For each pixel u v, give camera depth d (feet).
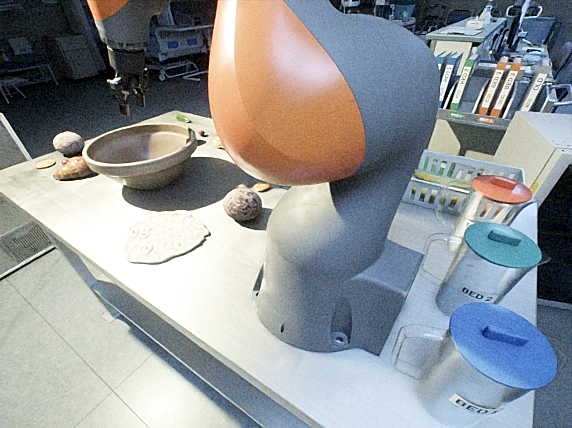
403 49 0.795
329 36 0.733
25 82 15.853
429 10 22.774
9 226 5.051
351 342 1.430
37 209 2.450
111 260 1.966
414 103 0.831
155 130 2.971
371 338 1.393
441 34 6.128
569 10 18.740
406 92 0.801
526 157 3.807
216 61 0.810
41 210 2.438
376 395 1.284
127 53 2.126
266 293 1.496
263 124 0.753
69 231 2.214
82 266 3.892
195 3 23.440
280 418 2.800
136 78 2.378
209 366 3.208
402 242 2.074
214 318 1.606
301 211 1.248
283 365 1.396
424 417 1.213
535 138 3.674
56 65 17.535
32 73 16.746
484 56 7.990
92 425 3.411
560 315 4.502
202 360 3.263
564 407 3.480
